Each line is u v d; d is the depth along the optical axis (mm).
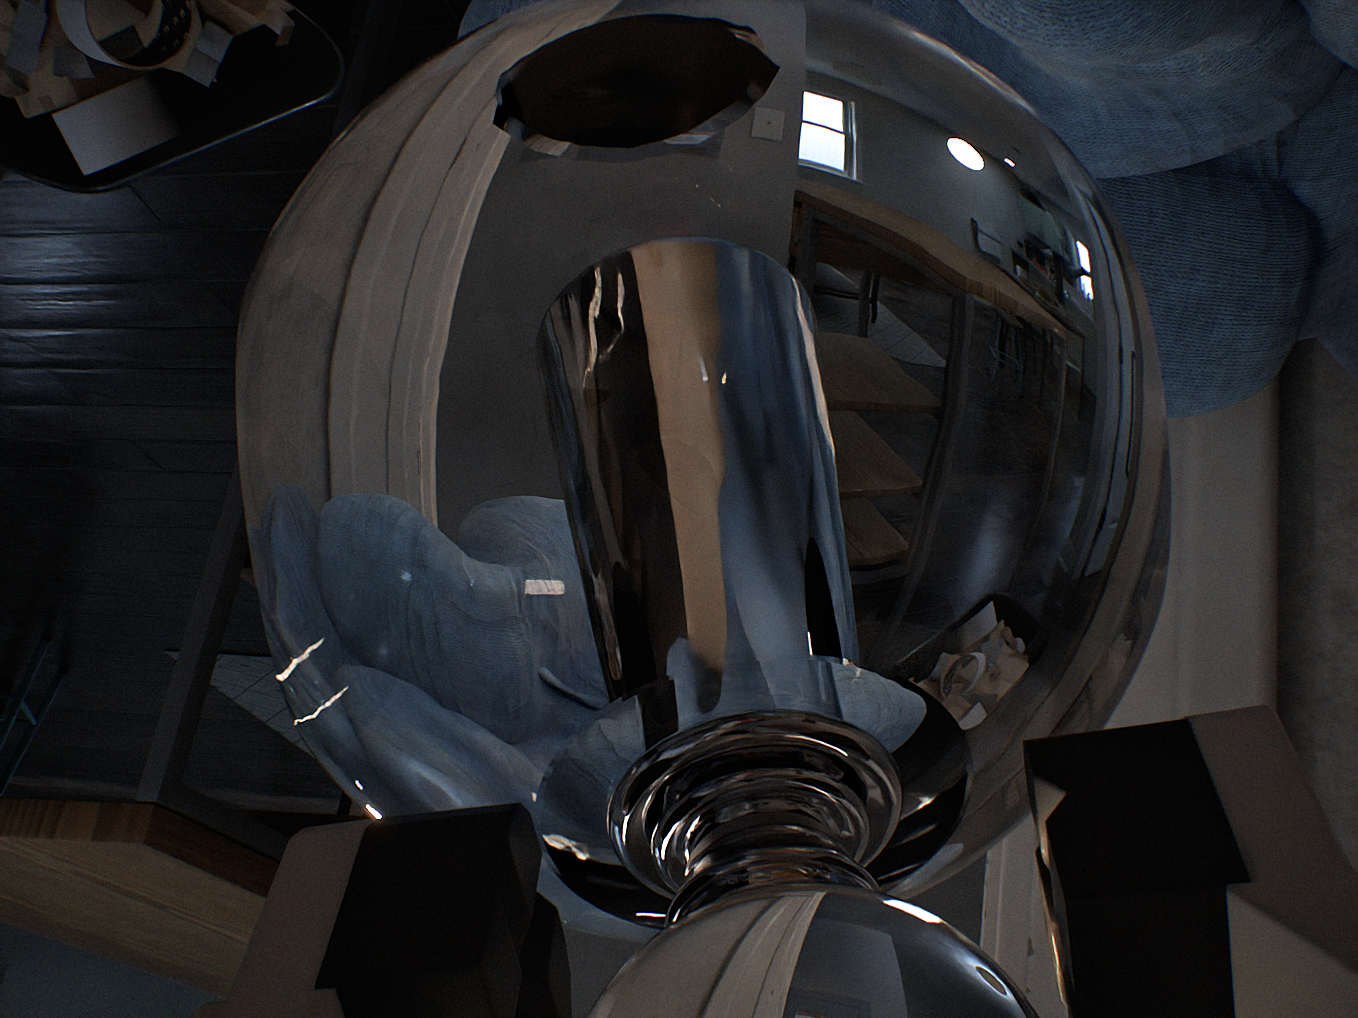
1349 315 429
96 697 4782
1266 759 97
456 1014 96
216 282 2575
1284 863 90
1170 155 369
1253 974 90
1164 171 396
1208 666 443
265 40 1362
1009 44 375
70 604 4074
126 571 3803
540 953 110
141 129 1331
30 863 1561
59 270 2619
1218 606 449
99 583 3905
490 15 425
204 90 1393
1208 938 91
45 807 1463
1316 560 464
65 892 1678
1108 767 99
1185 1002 93
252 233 2432
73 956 6516
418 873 103
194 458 3182
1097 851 93
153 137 1337
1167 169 380
